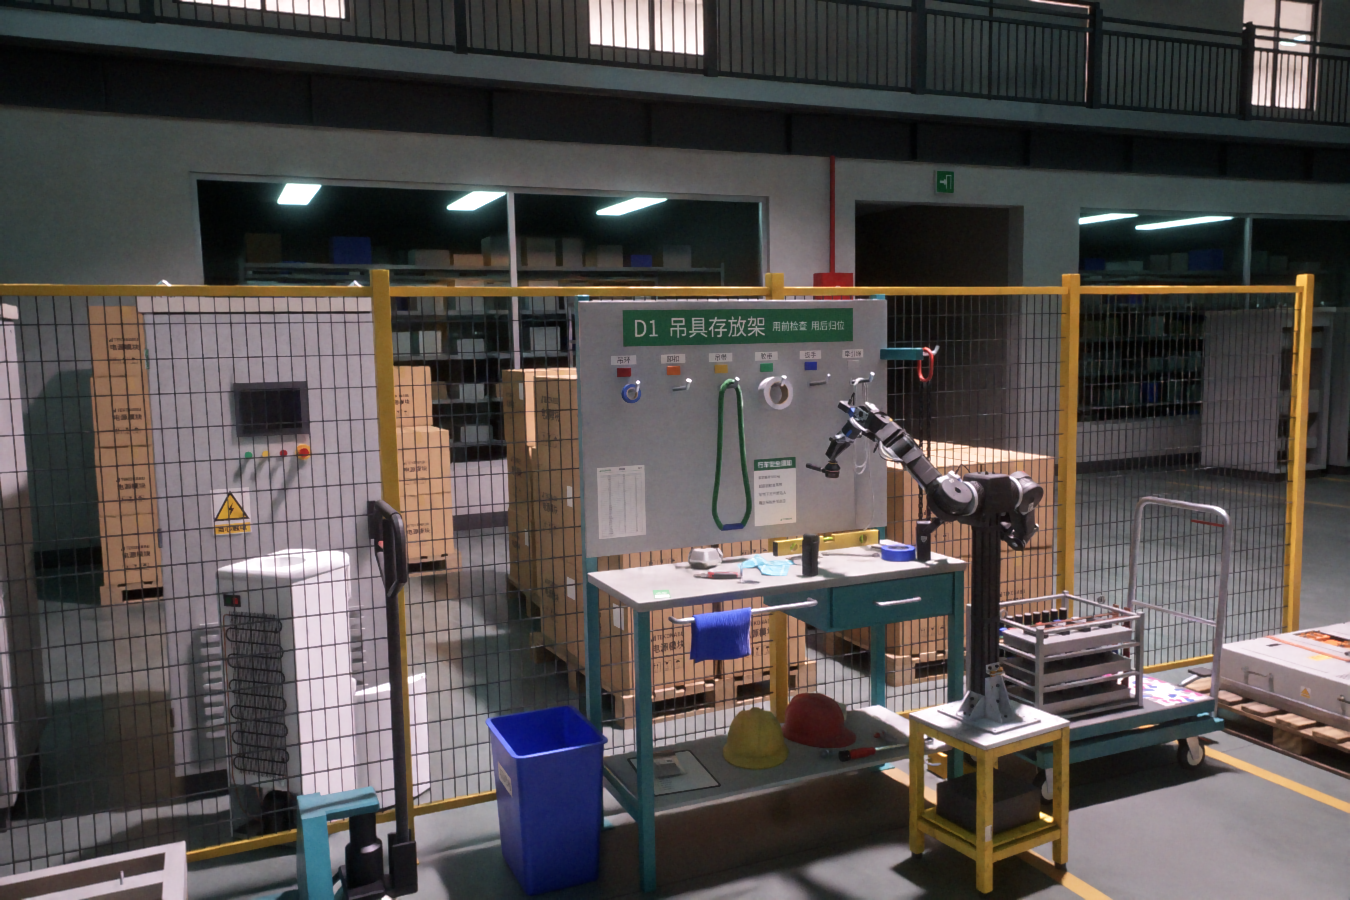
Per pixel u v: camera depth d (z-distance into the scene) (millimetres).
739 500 3774
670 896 3231
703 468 3705
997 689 3335
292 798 3569
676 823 3711
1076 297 4412
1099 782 3990
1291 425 5061
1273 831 3594
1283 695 4320
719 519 3661
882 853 3472
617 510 3588
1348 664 4311
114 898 2873
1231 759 4187
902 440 3297
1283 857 3420
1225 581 4040
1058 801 3330
